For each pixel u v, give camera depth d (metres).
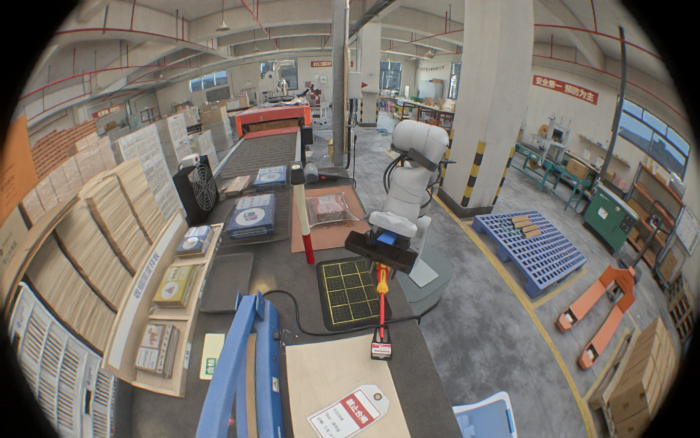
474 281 1.461
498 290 1.376
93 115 3.232
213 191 0.882
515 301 1.279
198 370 0.357
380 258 0.350
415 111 7.492
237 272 0.608
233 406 0.310
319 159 3.437
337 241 0.733
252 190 1.046
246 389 0.295
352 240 0.365
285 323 0.491
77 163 0.611
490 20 0.921
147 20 1.260
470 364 0.967
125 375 0.241
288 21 3.486
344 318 0.506
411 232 0.368
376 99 5.282
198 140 2.691
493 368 0.920
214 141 4.123
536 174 3.730
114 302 0.607
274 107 2.285
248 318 0.357
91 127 1.071
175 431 0.217
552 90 3.253
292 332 0.472
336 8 0.702
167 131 1.968
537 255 1.469
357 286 0.586
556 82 2.998
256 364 0.345
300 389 0.325
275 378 0.350
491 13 0.864
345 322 0.497
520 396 0.733
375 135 4.926
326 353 0.389
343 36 0.821
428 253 1.282
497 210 2.305
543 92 3.581
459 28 3.958
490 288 1.398
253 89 9.100
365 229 0.787
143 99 6.271
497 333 1.100
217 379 0.213
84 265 0.442
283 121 2.165
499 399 0.549
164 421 0.225
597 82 1.743
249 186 1.085
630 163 1.642
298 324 0.484
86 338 0.344
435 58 7.898
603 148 2.249
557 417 0.518
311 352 0.389
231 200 0.968
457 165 2.017
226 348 0.274
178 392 0.284
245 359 0.350
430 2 2.943
